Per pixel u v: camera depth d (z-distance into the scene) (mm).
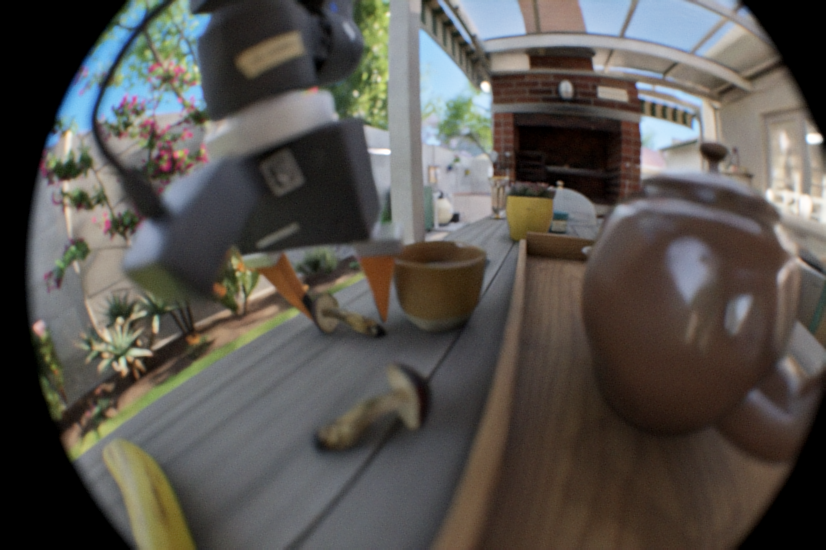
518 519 53
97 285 472
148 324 932
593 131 1977
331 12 76
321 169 91
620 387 76
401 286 173
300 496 63
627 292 70
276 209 102
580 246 330
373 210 127
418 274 159
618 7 587
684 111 1274
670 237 54
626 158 1528
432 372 149
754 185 698
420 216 889
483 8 1014
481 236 542
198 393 101
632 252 70
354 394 128
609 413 91
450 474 82
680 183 55
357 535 52
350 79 4684
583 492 57
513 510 58
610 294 79
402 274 167
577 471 67
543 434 90
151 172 691
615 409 91
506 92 1795
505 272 318
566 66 1512
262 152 81
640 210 69
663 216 58
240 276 1391
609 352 79
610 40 959
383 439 100
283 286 159
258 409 105
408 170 784
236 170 53
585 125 1615
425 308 169
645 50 835
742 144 721
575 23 969
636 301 65
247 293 1487
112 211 533
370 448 94
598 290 88
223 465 63
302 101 72
